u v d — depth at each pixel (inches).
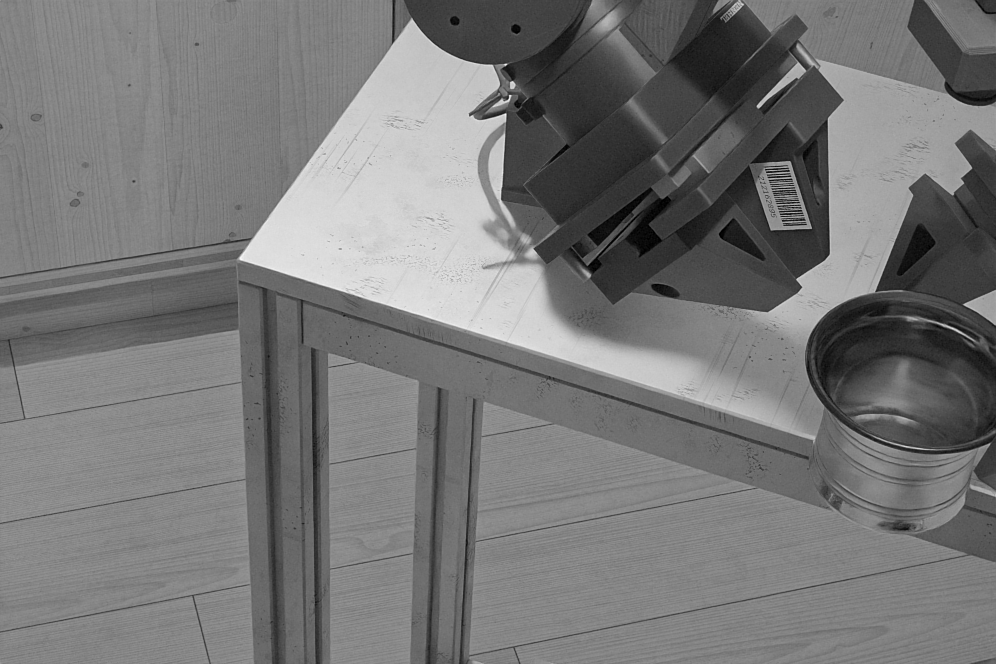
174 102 90.31
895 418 34.01
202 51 89.05
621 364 51.44
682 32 30.07
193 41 88.62
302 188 55.16
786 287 31.49
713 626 89.53
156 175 92.50
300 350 54.50
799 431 50.23
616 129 30.15
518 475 94.64
